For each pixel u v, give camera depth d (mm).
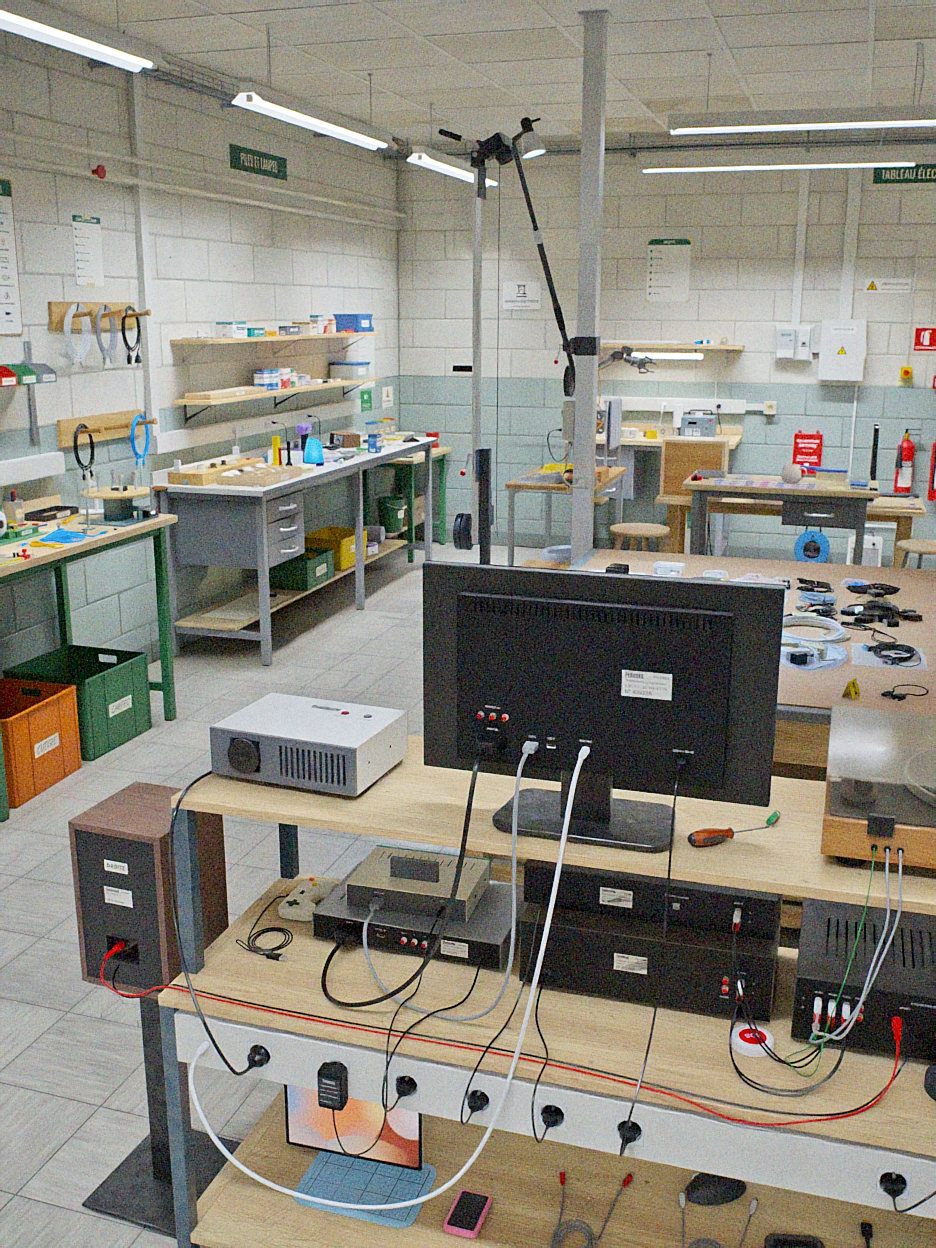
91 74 5237
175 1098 2072
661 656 1788
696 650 1769
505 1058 1861
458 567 1888
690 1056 1866
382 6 4660
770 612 1755
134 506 4902
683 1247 2101
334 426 8030
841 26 4937
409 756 2208
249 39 5233
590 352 5042
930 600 4285
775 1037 1915
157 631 6132
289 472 6129
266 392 6643
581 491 5204
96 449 5508
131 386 5735
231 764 2064
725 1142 1762
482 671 1883
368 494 8538
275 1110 2477
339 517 8234
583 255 4963
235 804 1990
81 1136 2602
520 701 1875
